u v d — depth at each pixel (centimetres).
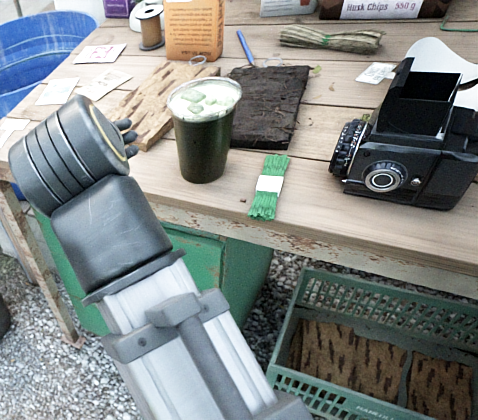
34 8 382.2
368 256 52.2
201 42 82.2
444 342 116.5
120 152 28.5
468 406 105.3
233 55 83.6
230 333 25.8
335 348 120.3
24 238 106.8
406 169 48.2
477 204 49.1
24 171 28.6
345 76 70.1
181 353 25.6
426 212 50.2
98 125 27.2
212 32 79.6
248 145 65.1
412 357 117.4
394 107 45.4
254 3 94.6
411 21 74.7
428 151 45.9
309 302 133.5
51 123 28.0
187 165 61.7
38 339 157.0
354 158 51.2
